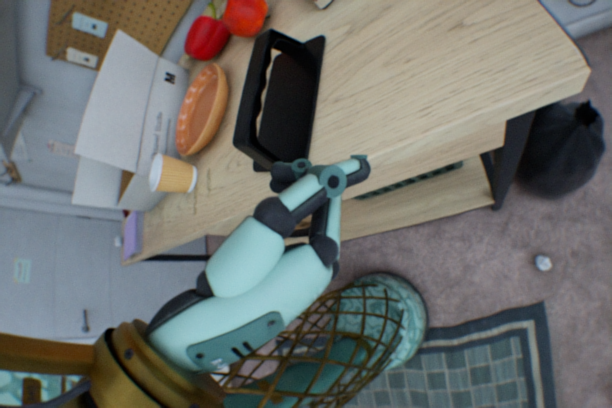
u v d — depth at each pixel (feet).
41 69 1.639
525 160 1.754
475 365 2.282
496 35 0.385
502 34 0.375
